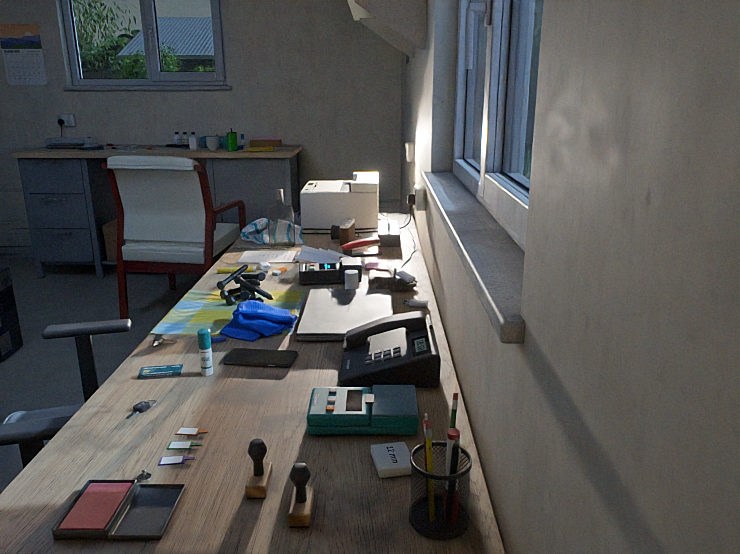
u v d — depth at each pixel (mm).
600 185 509
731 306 321
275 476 945
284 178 4221
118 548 800
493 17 1269
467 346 1257
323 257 2026
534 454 722
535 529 718
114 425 1091
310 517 837
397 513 862
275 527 835
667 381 392
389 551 791
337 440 1040
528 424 750
